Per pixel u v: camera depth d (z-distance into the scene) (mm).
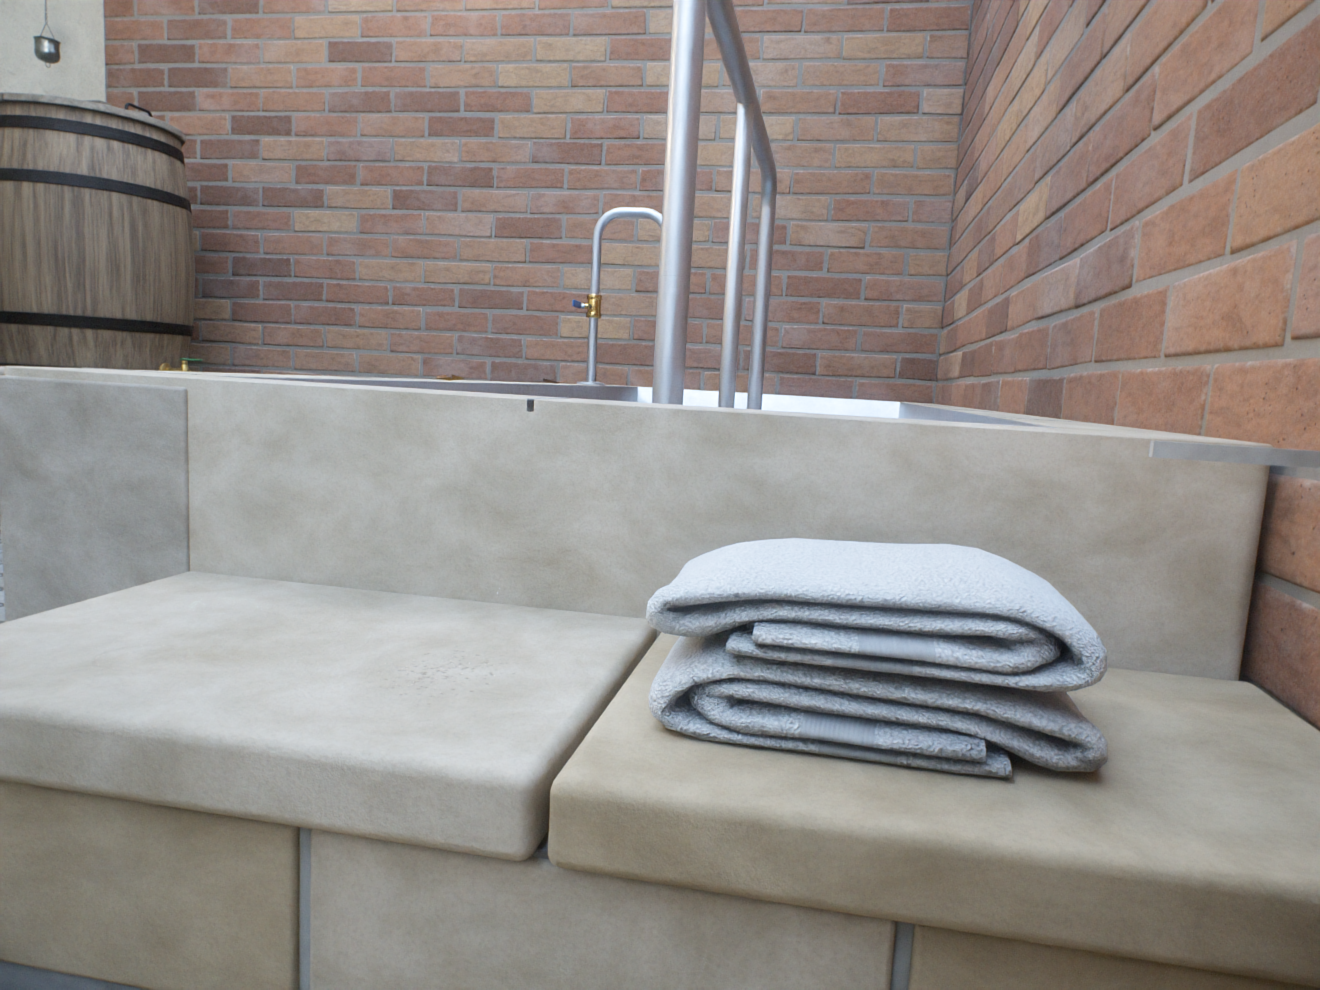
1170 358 868
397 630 637
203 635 600
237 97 3185
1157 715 551
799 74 2832
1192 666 649
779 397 2840
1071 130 1336
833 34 2800
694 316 2982
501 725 476
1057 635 436
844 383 2919
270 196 3207
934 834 388
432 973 455
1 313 2613
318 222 3186
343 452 752
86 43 3179
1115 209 1080
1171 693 595
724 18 1346
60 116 2569
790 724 458
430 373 3178
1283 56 683
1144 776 458
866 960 412
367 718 475
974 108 2477
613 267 3014
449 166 3073
